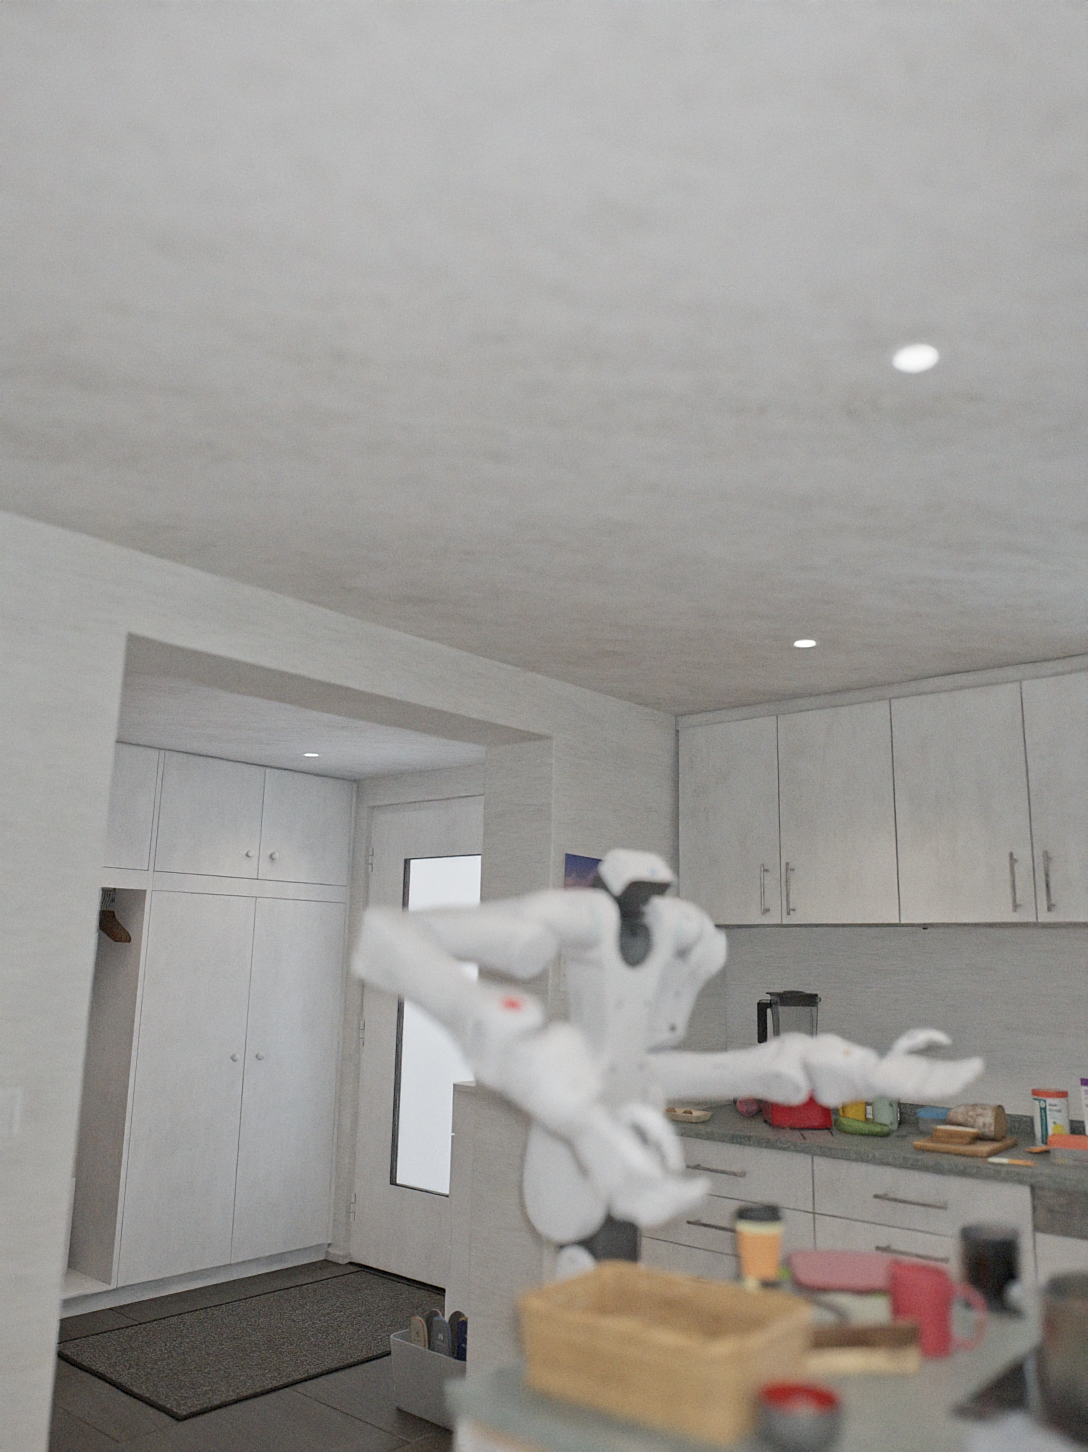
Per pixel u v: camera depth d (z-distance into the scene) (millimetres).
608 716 3749
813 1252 1851
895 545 2364
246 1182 4942
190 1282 4714
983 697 3293
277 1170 5069
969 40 1066
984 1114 3091
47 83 1143
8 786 2215
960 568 2492
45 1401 2121
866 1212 3010
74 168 1269
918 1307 1431
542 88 1139
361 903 5523
